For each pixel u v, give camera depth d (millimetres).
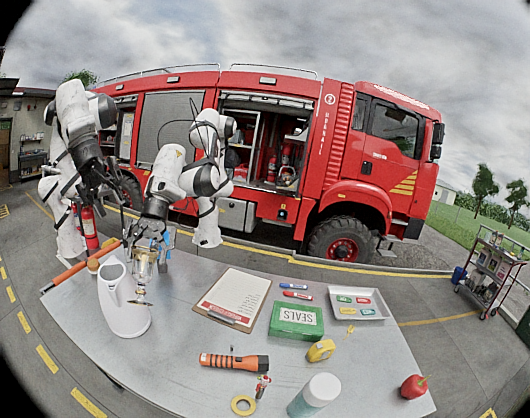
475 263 1678
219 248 2442
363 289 785
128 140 2735
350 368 405
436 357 923
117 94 2375
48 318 484
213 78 2287
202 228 960
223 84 2263
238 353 429
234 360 374
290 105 2297
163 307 513
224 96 2362
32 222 1210
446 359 859
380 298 715
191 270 758
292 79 2226
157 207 405
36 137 2345
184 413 205
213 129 646
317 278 2166
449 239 6433
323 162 2481
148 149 2631
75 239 533
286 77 2224
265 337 507
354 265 2523
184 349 390
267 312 621
